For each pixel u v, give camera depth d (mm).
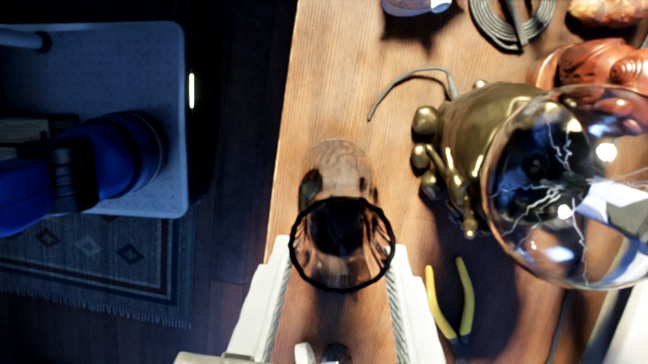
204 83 1252
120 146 818
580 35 399
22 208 540
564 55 359
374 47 409
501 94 280
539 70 386
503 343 495
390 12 380
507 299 479
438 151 413
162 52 968
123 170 829
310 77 417
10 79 987
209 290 1441
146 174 918
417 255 465
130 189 886
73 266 1424
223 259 1407
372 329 491
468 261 466
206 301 1451
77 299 1461
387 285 252
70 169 665
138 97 997
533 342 495
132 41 962
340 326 490
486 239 459
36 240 1401
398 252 256
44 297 1468
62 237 1395
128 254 1405
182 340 1498
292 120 429
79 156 679
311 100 423
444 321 474
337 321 488
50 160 641
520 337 493
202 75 1163
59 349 1530
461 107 319
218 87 1260
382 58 411
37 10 1195
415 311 199
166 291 1439
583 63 331
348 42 408
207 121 1287
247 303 198
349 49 410
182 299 1445
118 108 1005
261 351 168
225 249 1397
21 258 1422
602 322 513
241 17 1205
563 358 501
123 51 968
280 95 1264
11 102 1003
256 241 1387
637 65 274
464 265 459
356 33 405
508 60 408
